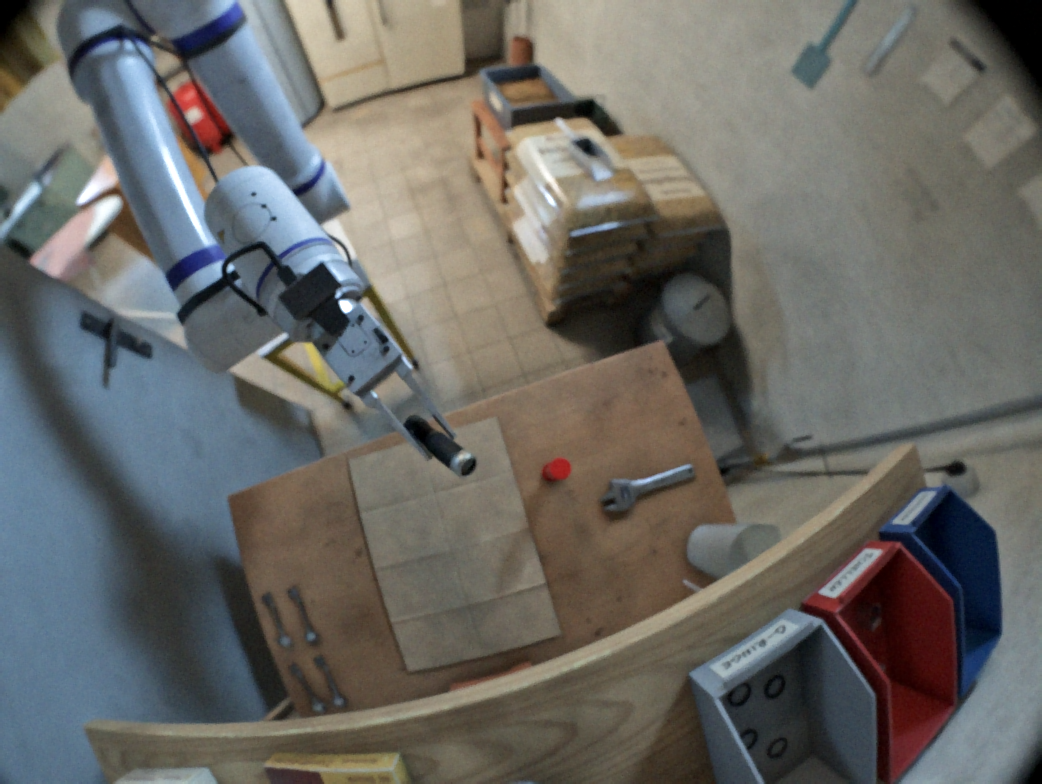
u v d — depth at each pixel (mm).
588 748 179
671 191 1115
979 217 309
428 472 610
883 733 110
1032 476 217
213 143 1859
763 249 1046
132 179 243
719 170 1059
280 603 559
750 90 733
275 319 292
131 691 308
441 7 1440
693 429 632
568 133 975
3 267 228
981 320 390
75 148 1291
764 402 1337
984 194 275
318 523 594
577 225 986
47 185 1095
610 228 1082
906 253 538
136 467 509
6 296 241
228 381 931
